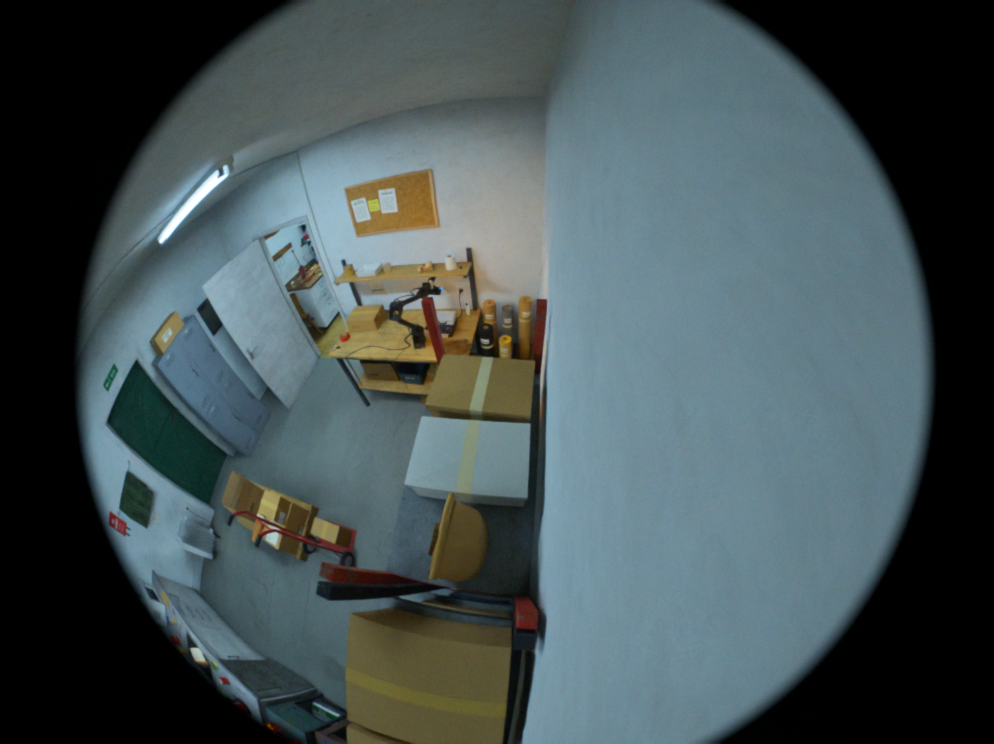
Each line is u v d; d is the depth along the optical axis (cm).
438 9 13.2
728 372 7.2
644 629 7.9
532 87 88.3
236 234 185.6
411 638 35.5
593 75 17.1
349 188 169.0
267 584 141.5
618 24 6.5
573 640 17.4
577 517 28.1
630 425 16.5
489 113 128.4
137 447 76.8
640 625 8.4
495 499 73.9
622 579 12.5
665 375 12.2
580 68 21.4
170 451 132.0
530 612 34.3
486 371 98.2
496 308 259.4
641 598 9.5
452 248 214.9
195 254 149.4
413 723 17.9
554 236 84.2
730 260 6.7
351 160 150.9
